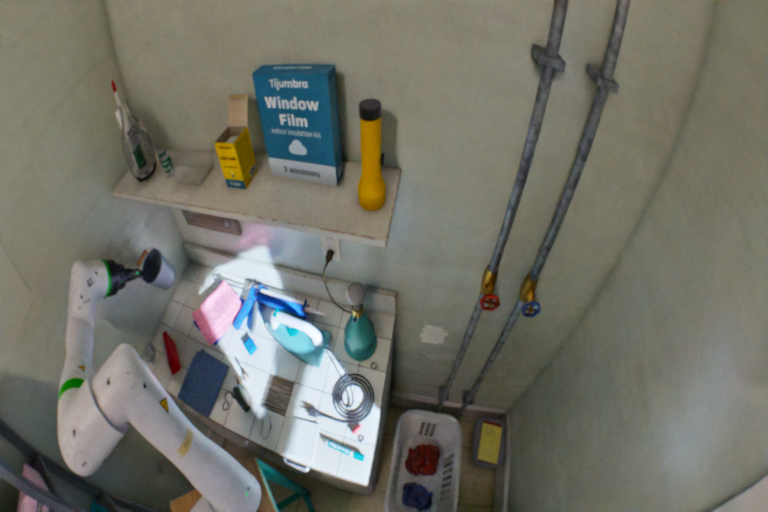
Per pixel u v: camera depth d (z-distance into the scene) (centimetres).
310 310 112.4
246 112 67.3
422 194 80.4
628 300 68.5
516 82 56.2
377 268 103.1
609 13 39.9
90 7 46.6
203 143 84.2
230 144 64.2
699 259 39.3
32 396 36.6
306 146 67.0
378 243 63.0
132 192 74.6
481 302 82.8
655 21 35.4
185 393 91.1
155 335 104.6
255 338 108.2
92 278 55.9
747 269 23.1
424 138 70.2
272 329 105.5
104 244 75.2
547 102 56.7
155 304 105.7
